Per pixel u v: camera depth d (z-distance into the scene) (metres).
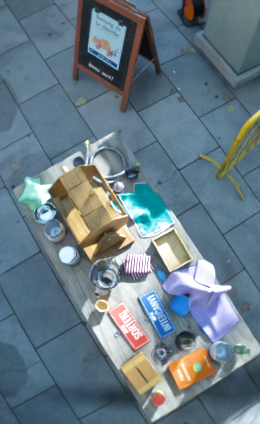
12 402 2.658
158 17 3.510
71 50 3.404
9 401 2.660
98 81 3.317
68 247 2.066
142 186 2.271
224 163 2.623
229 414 2.645
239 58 3.038
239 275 2.907
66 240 2.195
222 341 2.059
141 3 3.557
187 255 2.172
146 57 3.149
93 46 2.873
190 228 2.996
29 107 3.253
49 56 3.388
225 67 3.229
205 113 3.243
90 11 2.617
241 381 2.708
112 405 2.666
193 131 3.200
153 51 2.914
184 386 1.980
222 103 3.270
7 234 2.977
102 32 2.706
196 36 3.328
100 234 1.950
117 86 3.053
